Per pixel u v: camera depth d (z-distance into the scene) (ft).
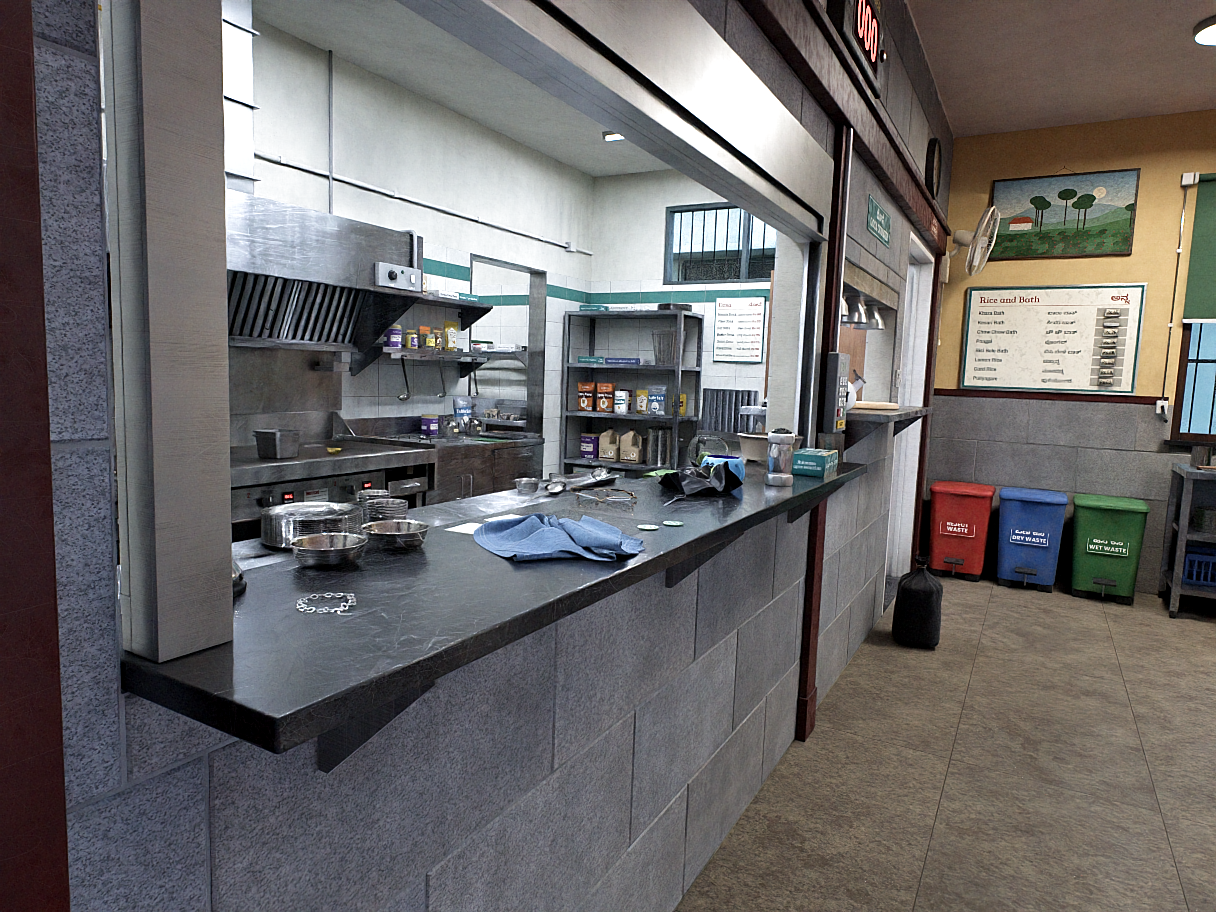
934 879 6.546
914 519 16.759
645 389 21.586
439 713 3.361
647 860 5.499
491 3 3.024
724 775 6.852
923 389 16.254
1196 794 8.088
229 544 2.301
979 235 15.702
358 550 3.254
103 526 2.075
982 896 6.349
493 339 24.117
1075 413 16.479
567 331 20.972
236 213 10.193
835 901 6.224
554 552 3.497
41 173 1.880
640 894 5.439
